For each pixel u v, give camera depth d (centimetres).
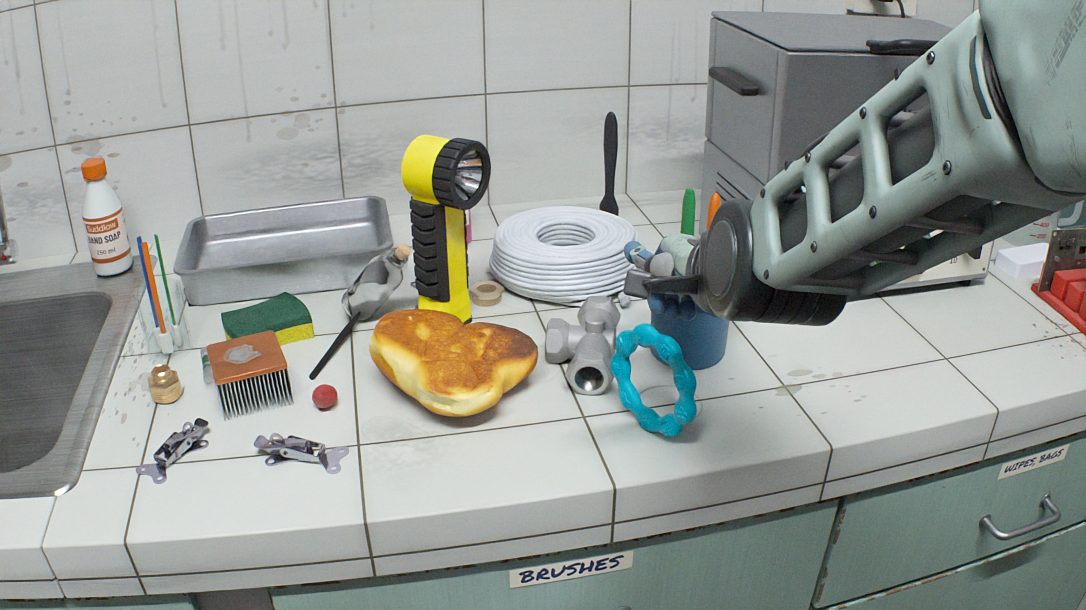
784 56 80.1
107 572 63.0
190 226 105.0
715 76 92.0
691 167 126.1
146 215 111.7
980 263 97.0
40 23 95.7
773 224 48.3
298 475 70.3
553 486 69.3
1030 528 83.1
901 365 84.0
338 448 73.3
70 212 108.6
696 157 125.5
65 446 72.0
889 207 35.3
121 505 65.7
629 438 74.8
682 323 81.6
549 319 93.4
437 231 85.2
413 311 84.2
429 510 66.8
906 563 85.5
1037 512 88.4
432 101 113.6
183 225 113.6
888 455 75.1
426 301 90.1
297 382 82.7
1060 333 88.9
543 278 93.8
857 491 76.4
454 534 67.9
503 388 78.4
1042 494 86.9
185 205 112.4
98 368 84.1
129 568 63.2
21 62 97.3
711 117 100.5
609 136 104.8
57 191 106.8
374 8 106.0
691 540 75.3
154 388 77.9
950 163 30.6
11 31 95.0
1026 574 94.7
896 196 34.7
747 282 51.0
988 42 27.0
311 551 65.9
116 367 84.7
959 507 83.3
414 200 85.1
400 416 77.9
